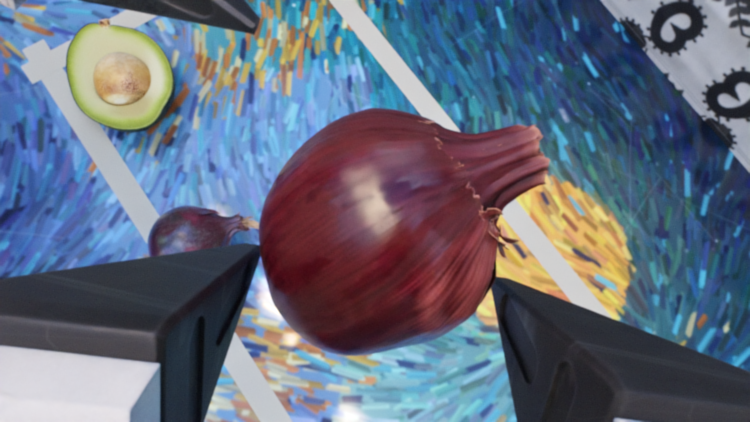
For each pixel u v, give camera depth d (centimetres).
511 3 46.2
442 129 9.9
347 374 37.4
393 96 43.0
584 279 40.8
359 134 9.3
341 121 10.1
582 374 7.3
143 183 39.3
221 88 41.7
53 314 6.1
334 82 42.7
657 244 42.1
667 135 44.5
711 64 41.6
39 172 38.7
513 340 10.5
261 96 41.8
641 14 44.4
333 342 10.2
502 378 38.4
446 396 37.7
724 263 42.3
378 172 8.8
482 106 43.5
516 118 43.6
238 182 40.0
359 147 9.1
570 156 43.2
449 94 43.5
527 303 10.0
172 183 39.5
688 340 40.4
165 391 6.4
